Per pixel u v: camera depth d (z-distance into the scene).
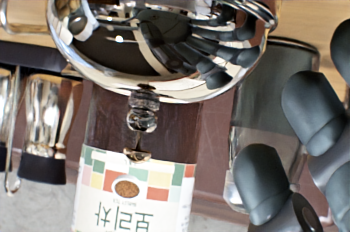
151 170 0.390
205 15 0.119
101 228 0.390
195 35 0.120
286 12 0.217
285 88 0.155
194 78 0.129
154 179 0.391
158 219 0.394
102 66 0.129
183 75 0.127
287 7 0.209
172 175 0.398
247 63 0.135
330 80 0.379
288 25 0.239
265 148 0.158
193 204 0.935
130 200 0.387
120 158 0.390
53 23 0.132
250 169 0.155
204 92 0.137
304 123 0.149
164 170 0.394
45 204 1.130
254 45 0.132
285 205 0.149
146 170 0.389
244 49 0.130
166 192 0.396
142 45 0.121
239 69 0.134
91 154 0.404
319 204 0.810
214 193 0.882
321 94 0.148
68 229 1.101
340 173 0.138
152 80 0.129
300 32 0.248
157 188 0.392
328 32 0.237
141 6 0.117
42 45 0.479
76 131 1.003
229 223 0.961
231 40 0.125
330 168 0.144
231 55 0.128
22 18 0.348
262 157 0.155
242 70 0.136
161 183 0.393
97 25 0.121
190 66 0.125
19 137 1.059
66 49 0.134
